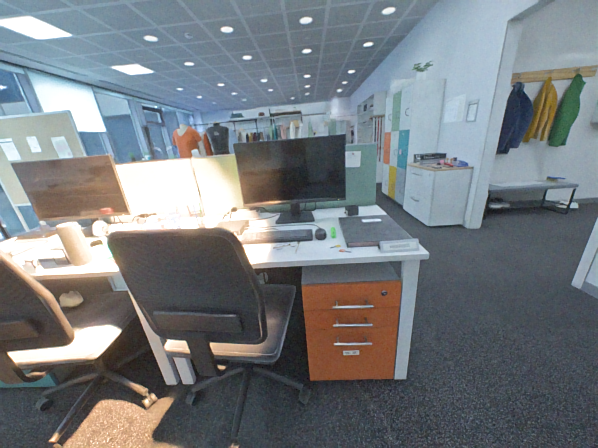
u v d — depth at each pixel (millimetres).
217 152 3588
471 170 2667
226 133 3525
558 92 2866
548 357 1197
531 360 1190
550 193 3305
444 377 1143
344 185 1285
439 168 2714
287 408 1067
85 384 1264
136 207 1582
